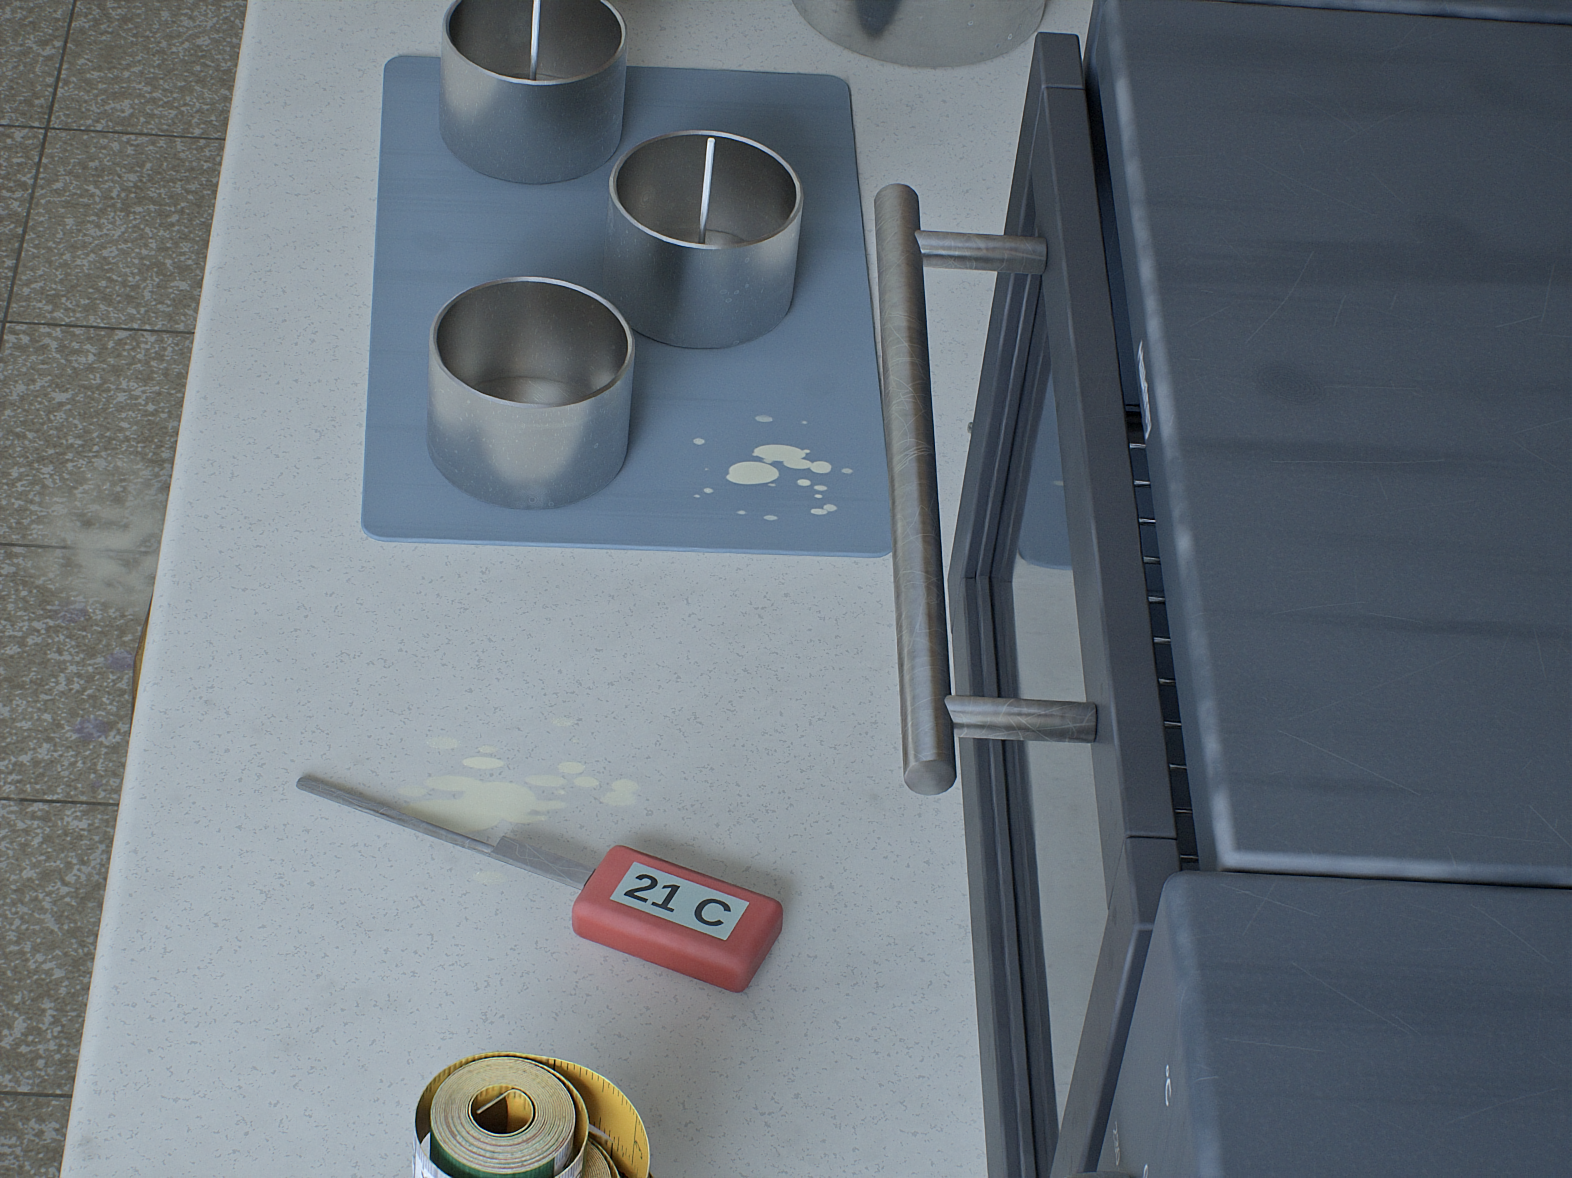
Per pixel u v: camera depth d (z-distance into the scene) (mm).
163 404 2591
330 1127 1001
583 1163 906
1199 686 796
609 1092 918
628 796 1100
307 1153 994
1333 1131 708
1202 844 778
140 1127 996
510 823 1088
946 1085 1031
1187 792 1071
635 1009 1041
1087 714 838
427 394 1222
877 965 1061
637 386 1234
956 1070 1035
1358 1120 710
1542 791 780
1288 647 805
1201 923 744
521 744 1112
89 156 2788
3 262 2688
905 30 1373
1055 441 985
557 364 1222
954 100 1372
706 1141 1009
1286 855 760
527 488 1177
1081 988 890
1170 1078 734
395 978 1042
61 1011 2189
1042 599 993
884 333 934
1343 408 866
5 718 2358
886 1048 1039
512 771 1104
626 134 1336
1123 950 786
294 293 1257
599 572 1170
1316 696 795
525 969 1048
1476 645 811
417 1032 1028
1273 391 868
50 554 2471
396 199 1296
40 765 2331
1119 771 807
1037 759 986
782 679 1142
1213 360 875
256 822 1080
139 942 1043
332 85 1345
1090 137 976
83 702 2374
